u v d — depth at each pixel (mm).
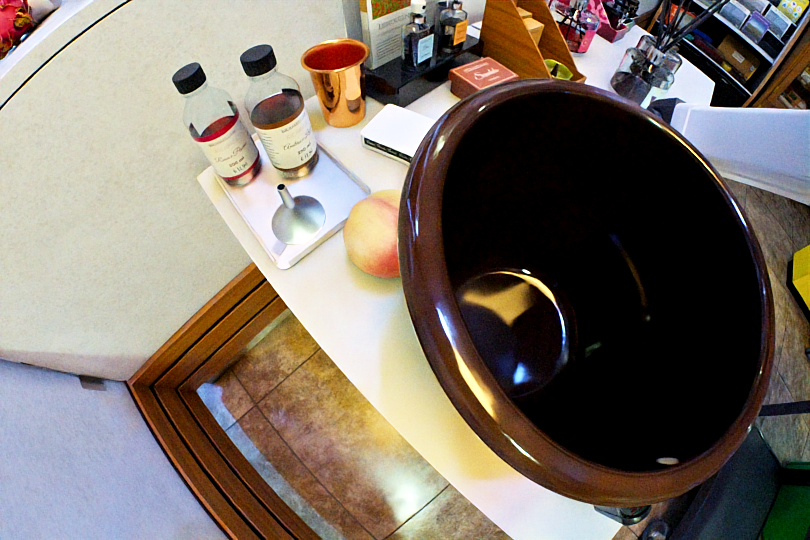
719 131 148
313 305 305
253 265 675
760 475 573
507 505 231
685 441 84
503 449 78
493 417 79
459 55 394
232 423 943
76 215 284
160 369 632
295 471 888
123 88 238
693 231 137
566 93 133
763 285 90
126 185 325
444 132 116
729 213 110
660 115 219
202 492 502
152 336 560
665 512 742
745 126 120
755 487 559
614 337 212
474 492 238
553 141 165
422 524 820
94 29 167
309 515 832
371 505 848
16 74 129
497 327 282
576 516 220
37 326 304
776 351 919
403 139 351
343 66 356
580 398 205
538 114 145
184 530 386
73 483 263
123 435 447
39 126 182
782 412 501
